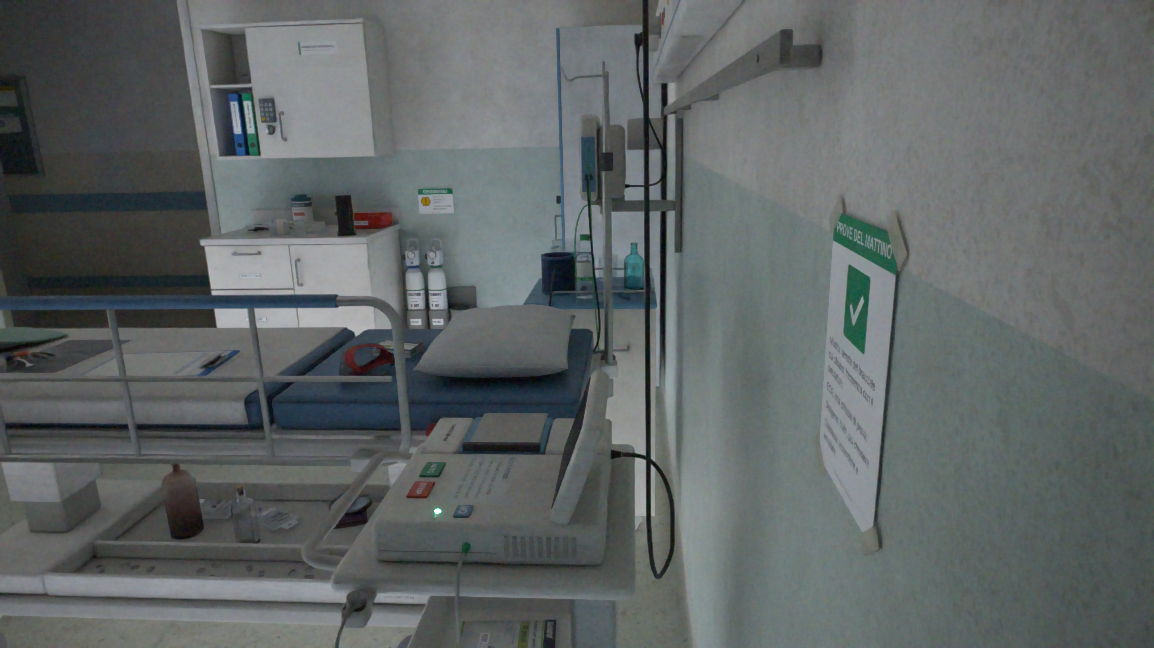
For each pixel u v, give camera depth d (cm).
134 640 215.2
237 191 431.4
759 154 95.5
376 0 398.2
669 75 250.2
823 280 63.5
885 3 47.7
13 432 174.1
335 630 217.4
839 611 58.9
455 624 139.6
